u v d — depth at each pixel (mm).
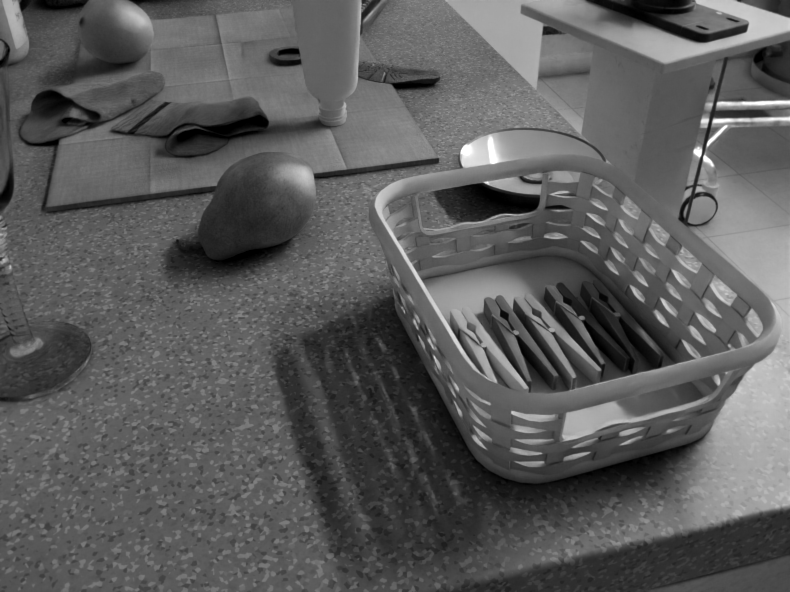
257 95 728
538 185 584
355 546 342
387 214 457
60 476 374
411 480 371
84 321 469
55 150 651
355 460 381
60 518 354
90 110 679
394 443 389
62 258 523
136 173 608
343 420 402
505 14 1807
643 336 432
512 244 505
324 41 625
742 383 421
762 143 2681
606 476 371
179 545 343
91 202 574
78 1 962
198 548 341
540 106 714
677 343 427
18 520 354
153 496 364
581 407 321
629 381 324
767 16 883
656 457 381
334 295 487
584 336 432
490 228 495
